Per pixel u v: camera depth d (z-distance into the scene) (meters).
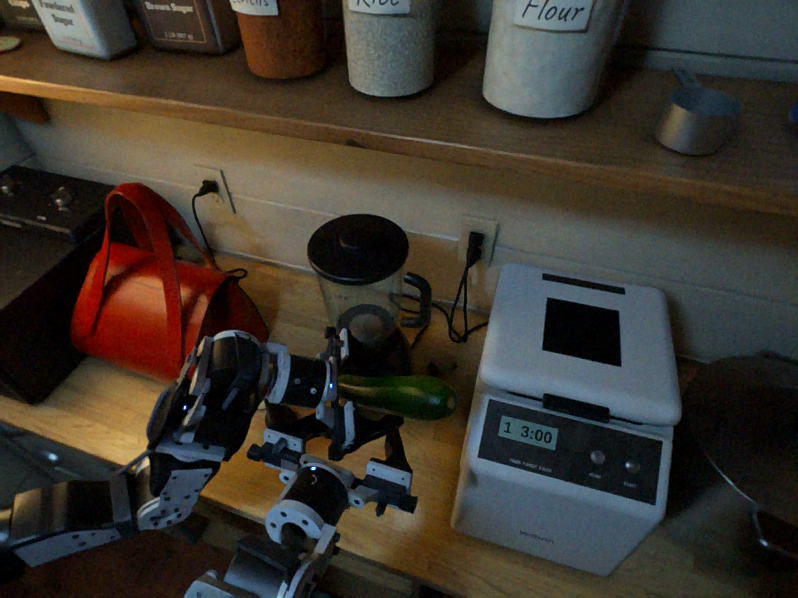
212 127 0.925
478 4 0.626
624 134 0.490
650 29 0.584
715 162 0.450
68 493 0.529
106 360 0.911
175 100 0.565
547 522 0.616
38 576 1.514
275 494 0.784
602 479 0.556
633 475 0.552
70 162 1.154
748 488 0.577
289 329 1.030
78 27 0.627
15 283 0.837
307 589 0.330
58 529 0.501
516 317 0.652
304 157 0.903
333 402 0.515
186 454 0.516
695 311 0.862
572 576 0.694
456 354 0.976
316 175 0.926
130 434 0.864
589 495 0.555
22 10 0.715
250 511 0.766
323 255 0.647
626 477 0.552
